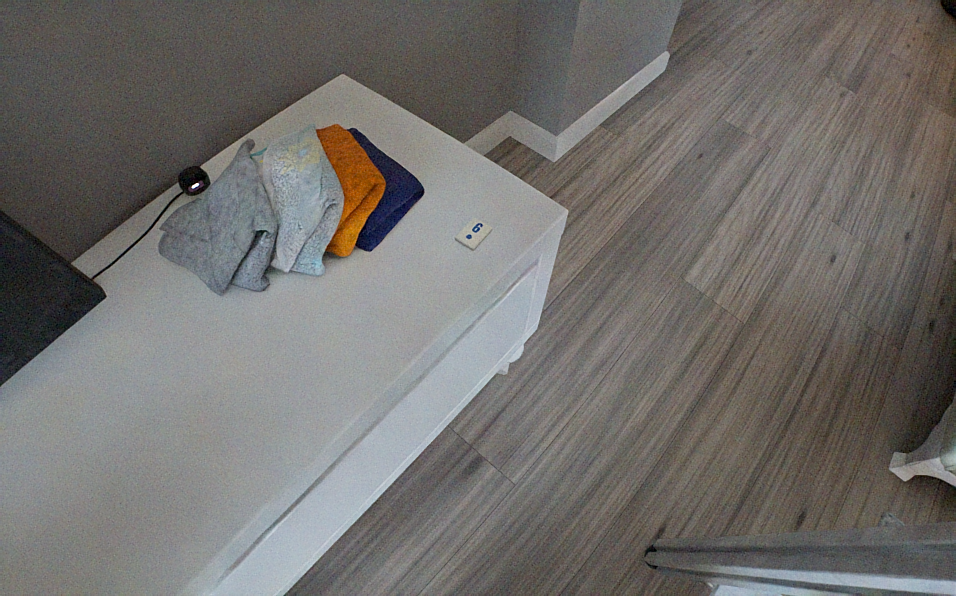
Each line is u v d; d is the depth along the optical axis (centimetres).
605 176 119.6
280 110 66.8
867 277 106.9
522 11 93.7
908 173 126.5
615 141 126.3
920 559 25.4
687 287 104.1
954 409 77.4
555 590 75.3
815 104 140.4
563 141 117.4
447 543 78.9
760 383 93.3
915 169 127.6
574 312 100.7
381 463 60.4
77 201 50.1
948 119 142.1
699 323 99.8
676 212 114.6
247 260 46.5
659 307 101.6
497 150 123.3
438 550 78.3
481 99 107.1
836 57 156.5
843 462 85.1
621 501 82.5
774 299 103.1
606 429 88.9
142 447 40.9
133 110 49.3
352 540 78.7
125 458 40.4
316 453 41.4
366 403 43.8
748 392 92.4
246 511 38.7
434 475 84.6
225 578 42.1
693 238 110.8
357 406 43.6
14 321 37.0
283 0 55.3
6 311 35.9
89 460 40.1
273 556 49.3
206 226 47.8
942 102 147.1
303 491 43.6
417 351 46.3
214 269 46.0
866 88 147.6
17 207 44.8
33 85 39.4
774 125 133.5
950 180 126.2
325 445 41.8
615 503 82.3
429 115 96.4
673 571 67.7
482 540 79.3
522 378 93.6
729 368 94.9
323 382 44.6
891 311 102.2
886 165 127.7
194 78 53.0
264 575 51.0
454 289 49.6
